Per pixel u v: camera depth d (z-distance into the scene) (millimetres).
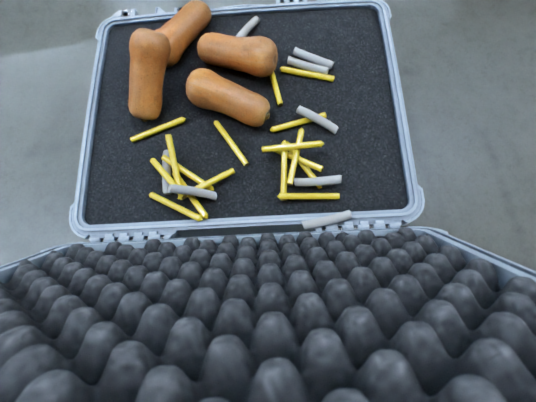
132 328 227
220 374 159
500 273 268
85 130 521
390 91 530
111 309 252
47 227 649
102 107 542
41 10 801
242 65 508
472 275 243
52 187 672
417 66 717
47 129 710
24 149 699
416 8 760
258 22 570
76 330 204
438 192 639
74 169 681
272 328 186
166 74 554
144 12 787
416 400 136
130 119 534
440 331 188
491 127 672
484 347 147
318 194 475
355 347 185
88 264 372
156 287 279
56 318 227
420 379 160
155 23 585
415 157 660
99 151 520
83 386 148
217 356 161
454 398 122
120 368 158
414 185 476
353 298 237
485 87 698
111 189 502
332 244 363
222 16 583
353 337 186
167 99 541
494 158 654
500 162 651
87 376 177
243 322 209
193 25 532
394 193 484
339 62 548
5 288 292
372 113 521
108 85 553
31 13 799
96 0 805
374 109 522
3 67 759
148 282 280
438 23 747
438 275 287
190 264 309
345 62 548
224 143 516
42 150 696
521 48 721
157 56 465
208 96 486
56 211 657
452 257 315
